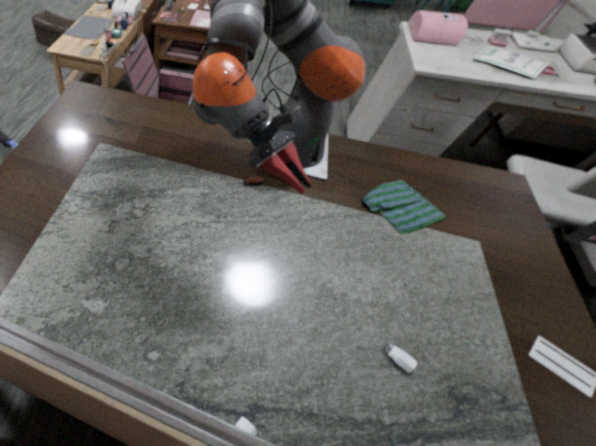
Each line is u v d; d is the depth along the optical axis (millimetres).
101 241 1129
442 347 879
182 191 1252
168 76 2623
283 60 3135
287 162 784
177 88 2671
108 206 1222
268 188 1244
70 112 1590
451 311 936
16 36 3675
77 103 1633
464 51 1727
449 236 1085
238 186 1256
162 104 1599
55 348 305
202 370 869
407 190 1197
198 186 1264
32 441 1374
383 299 965
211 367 872
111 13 2911
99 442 1363
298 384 840
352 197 1203
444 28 1737
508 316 922
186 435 260
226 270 1043
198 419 267
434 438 761
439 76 1623
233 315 955
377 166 1291
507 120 2296
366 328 917
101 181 1301
